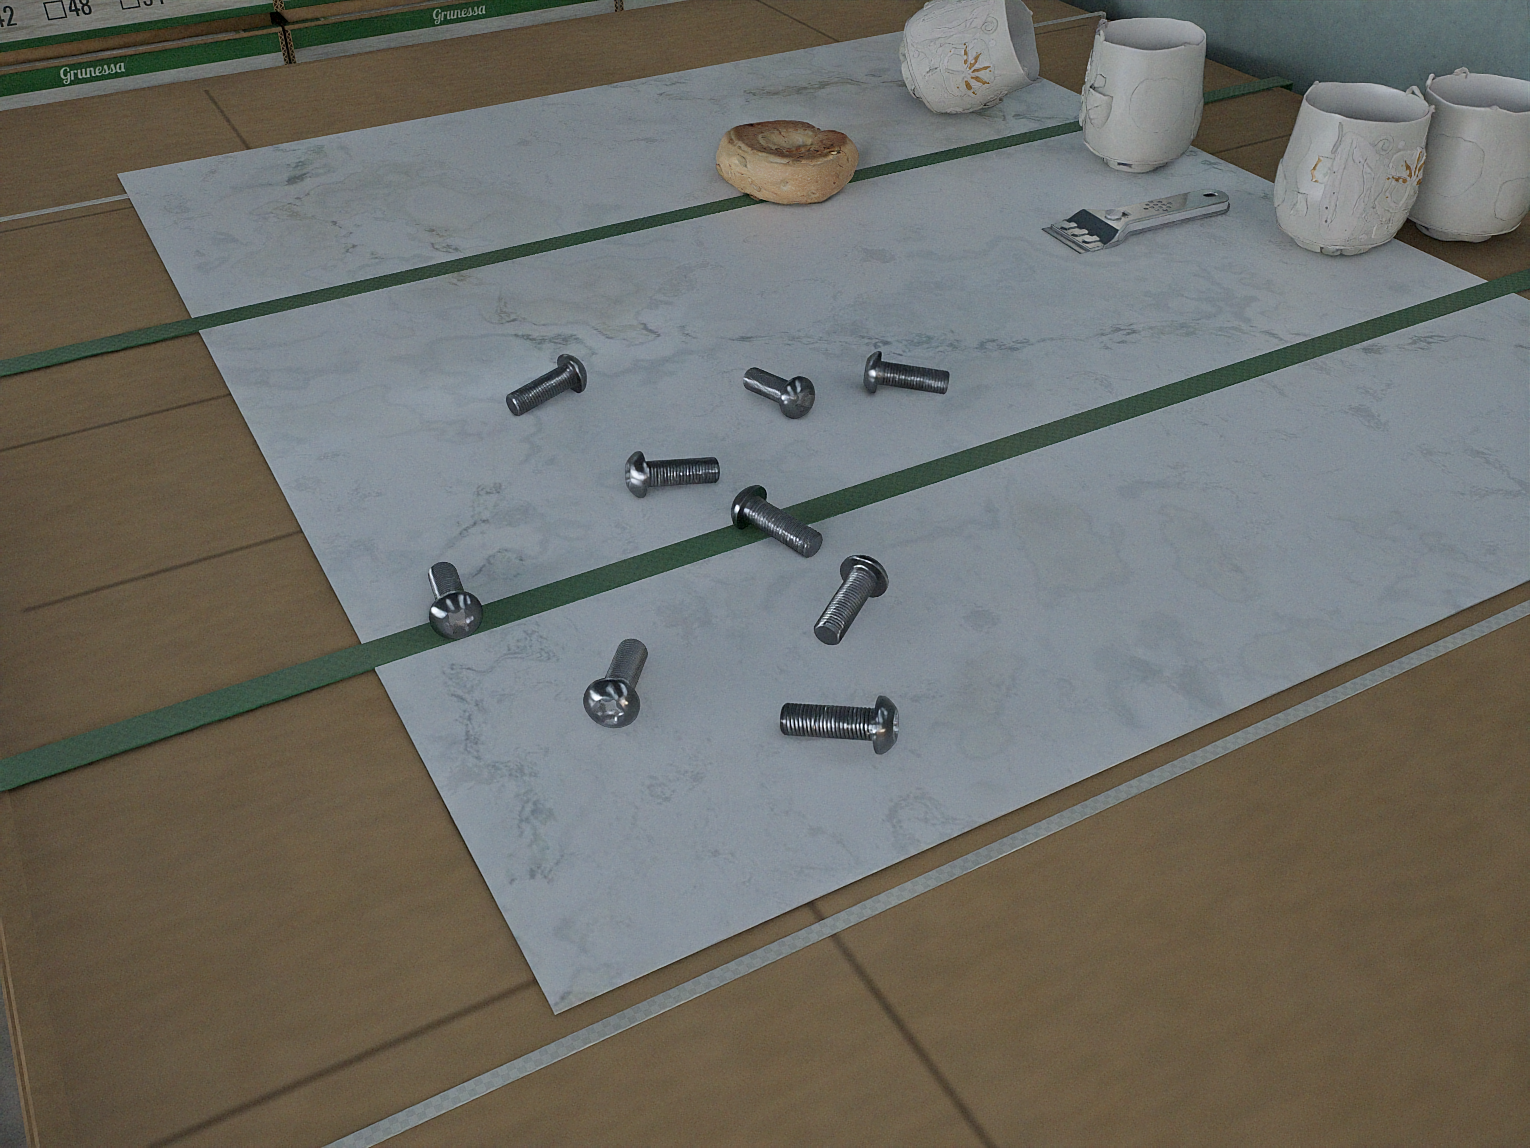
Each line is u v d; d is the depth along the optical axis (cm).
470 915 46.2
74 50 113.7
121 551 62.1
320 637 57.4
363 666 55.6
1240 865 47.6
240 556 61.8
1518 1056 41.8
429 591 59.4
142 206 91.6
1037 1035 42.5
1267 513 63.6
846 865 47.5
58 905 46.6
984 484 65.6
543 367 74.5
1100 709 53.5
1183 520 63.2
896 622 57.6
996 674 55.1
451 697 54.2
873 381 71.1
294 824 49.4
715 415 70.6
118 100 108.0
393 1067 41.7
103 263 85.3
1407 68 107.7
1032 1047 42.2
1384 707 53.7
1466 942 45.1
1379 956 44.7
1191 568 60.4
